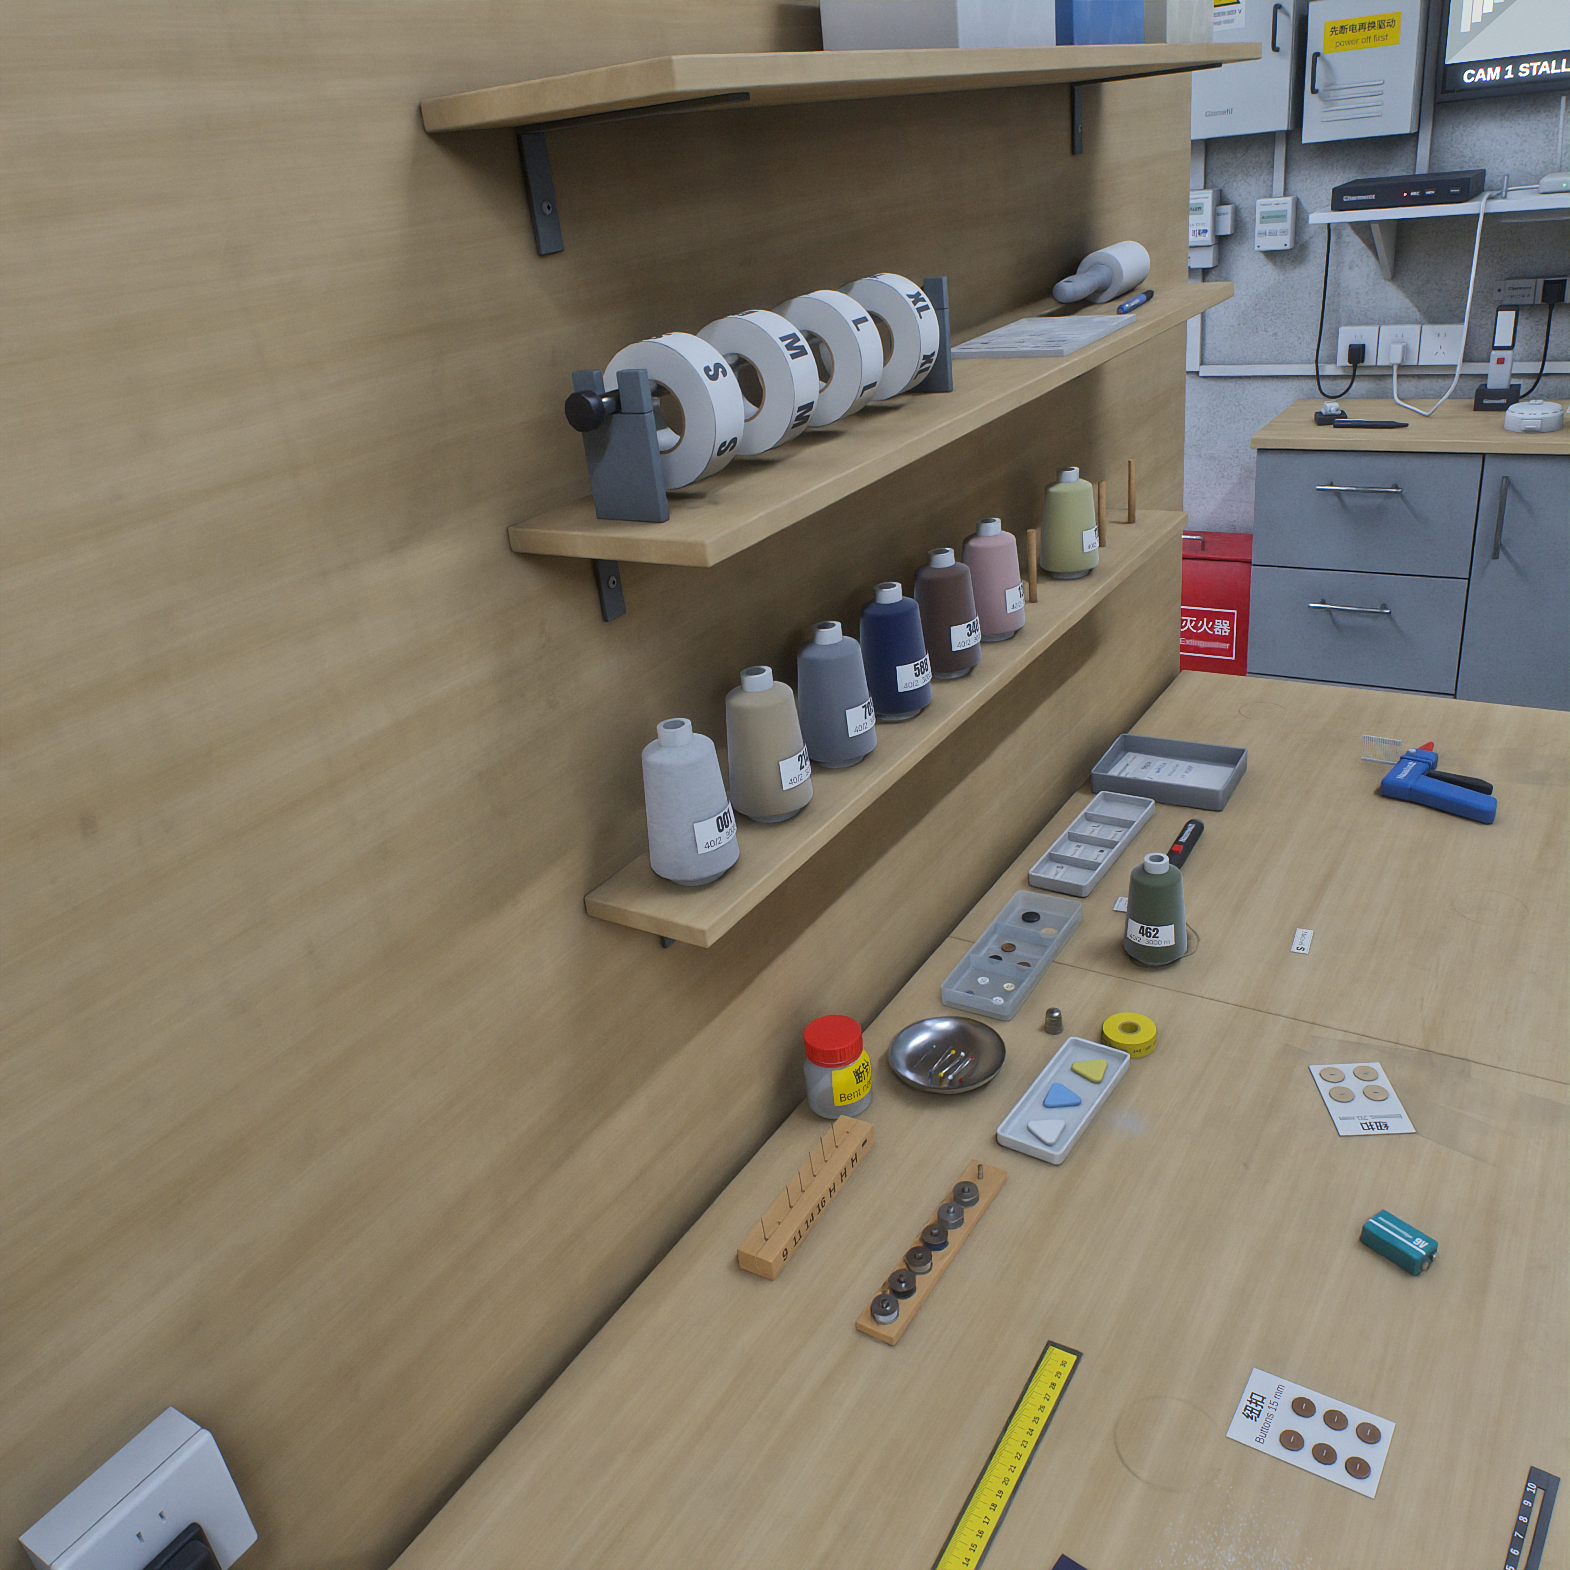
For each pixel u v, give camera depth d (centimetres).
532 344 78.2
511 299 76.3
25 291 54.0
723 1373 93.1
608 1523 83.7
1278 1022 121.1
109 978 61.9
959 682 117.0
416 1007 78.8
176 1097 65.9
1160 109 157.9
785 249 98.2
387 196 68.1
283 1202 72.6
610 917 89.3
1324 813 154.7
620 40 80.4
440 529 74.6
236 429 63.0
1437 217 284.2
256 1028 69.3
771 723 92.9
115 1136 63.4
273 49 61.5
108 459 58.0
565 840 87.8
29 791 57.4
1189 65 124.0
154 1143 65.3
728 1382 92.4
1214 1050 118.6
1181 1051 119.0
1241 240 307.4
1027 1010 127.0
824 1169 107.7
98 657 59.0
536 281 77.7
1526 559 265.6
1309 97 279.5
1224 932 135.1
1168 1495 81.2
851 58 71.7
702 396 74.7
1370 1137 106.7
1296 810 156.1
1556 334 281.5
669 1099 102.9
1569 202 248.7
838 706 100.9
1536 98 266.0
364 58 65.6
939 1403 88.9
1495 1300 91.2
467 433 75.1
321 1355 76.7
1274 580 295.4
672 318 88.6
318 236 65.0
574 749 87.1
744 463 87.2
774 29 92.9
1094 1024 123.9
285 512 66.0
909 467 119.4
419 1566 82.5
